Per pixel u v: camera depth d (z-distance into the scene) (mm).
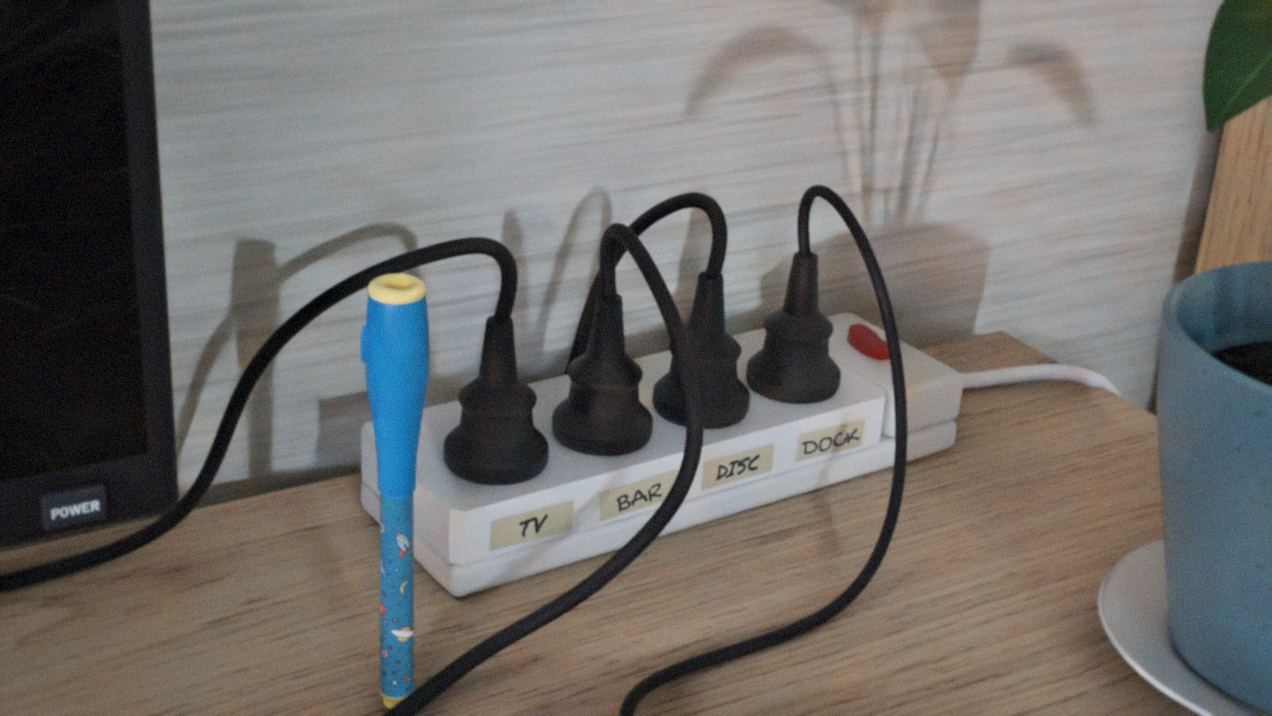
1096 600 650
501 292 613
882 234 855
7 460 463
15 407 458
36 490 471
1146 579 639
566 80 727
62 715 554
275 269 692
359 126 686
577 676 588
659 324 804
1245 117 916
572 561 649
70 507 474
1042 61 865
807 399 699
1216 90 457
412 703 559
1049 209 909
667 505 594
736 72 771
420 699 561
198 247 671
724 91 772
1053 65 870
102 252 453
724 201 796
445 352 749
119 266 457
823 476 709
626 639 609
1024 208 899
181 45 637
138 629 598
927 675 600
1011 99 864
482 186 726
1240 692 578
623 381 647
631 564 654
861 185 835
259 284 691
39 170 437
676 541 671
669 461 657
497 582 632
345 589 628
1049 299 936
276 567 638
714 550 666
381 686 563
